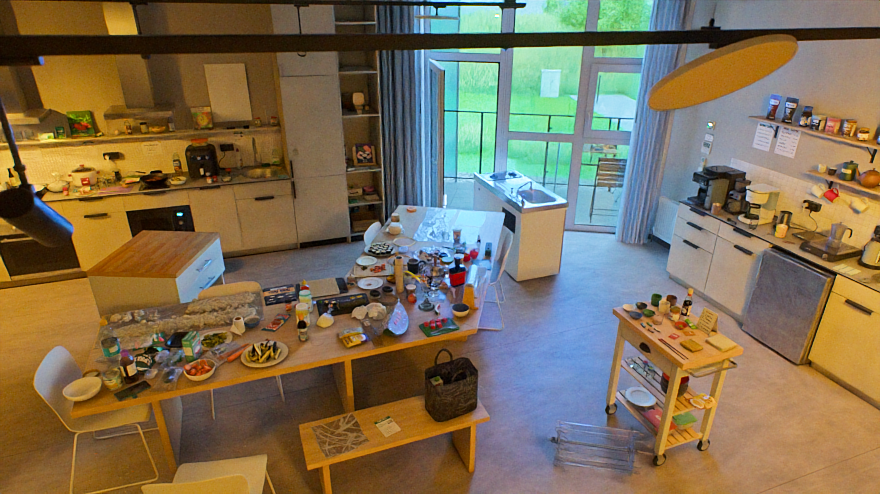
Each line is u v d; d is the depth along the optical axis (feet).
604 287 19.296
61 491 11.216
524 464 12.012
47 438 12.507
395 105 21.752
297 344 11.599
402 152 22.464
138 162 20.021
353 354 11.343
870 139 14.591
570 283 19.520
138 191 18.644
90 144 19.249
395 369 14.934
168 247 14.483
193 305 12.766
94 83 18.613
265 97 20.721
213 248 15.168
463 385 10.915
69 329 16.433
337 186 21.093
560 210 18.896
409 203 23.365
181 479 9.612
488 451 12.332
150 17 18.444
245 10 19.356
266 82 20.526
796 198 16.820
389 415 11.183
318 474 11.677
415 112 21.769
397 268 13.344
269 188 20.181
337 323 12.350
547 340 16.297
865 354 13.702
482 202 21.186
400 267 13.336
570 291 18.996
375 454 12.200
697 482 11.661
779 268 15.282
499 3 16.127
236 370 10.784
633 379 14.720
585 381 14.608
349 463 11.958
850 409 13.819
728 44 5.117
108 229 18.764
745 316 16.589
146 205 18.894
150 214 19.050
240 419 13.124
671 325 11.772
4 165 18.604
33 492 11.189
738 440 12.781
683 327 11.557
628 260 21.283
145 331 11.846
